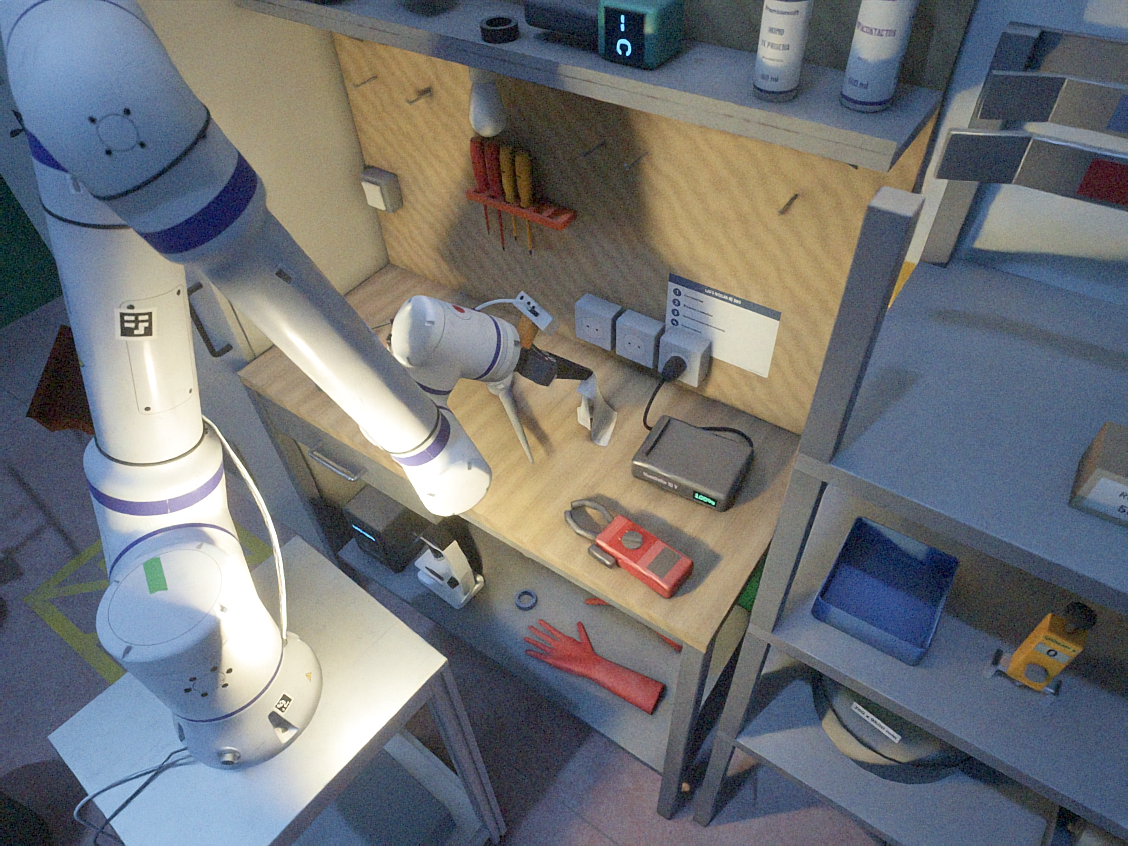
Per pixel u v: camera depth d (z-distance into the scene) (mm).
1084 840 1168
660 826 1759
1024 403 822
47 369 2634
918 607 1062
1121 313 917
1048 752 924
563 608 1891
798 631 1048
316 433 1523
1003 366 863
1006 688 981
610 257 1369
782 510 866
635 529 1208
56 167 671
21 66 534
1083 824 1184
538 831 1763
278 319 726
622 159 1216
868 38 803
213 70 1278
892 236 582
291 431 1605
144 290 764
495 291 1636
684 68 959
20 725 1992
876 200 580
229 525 1008
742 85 917
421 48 1074
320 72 1452
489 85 1134
